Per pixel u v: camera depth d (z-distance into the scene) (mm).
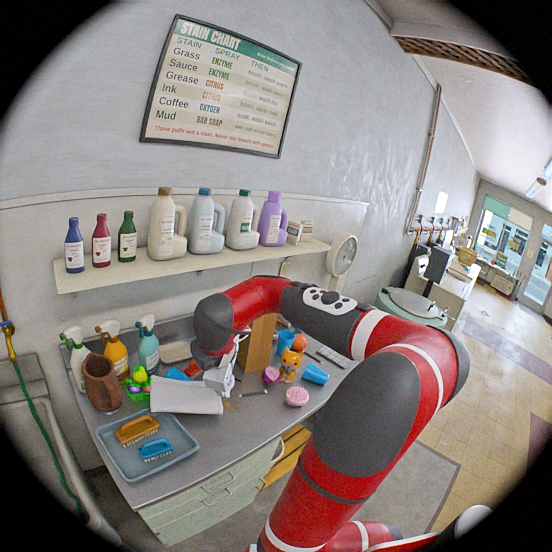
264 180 1213
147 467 609
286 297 550
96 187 720
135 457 624
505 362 3202
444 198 3711
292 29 907
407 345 277
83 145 627
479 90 1775
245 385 1047
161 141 803
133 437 656
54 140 547
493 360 3222
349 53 1197
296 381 1127
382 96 1573
